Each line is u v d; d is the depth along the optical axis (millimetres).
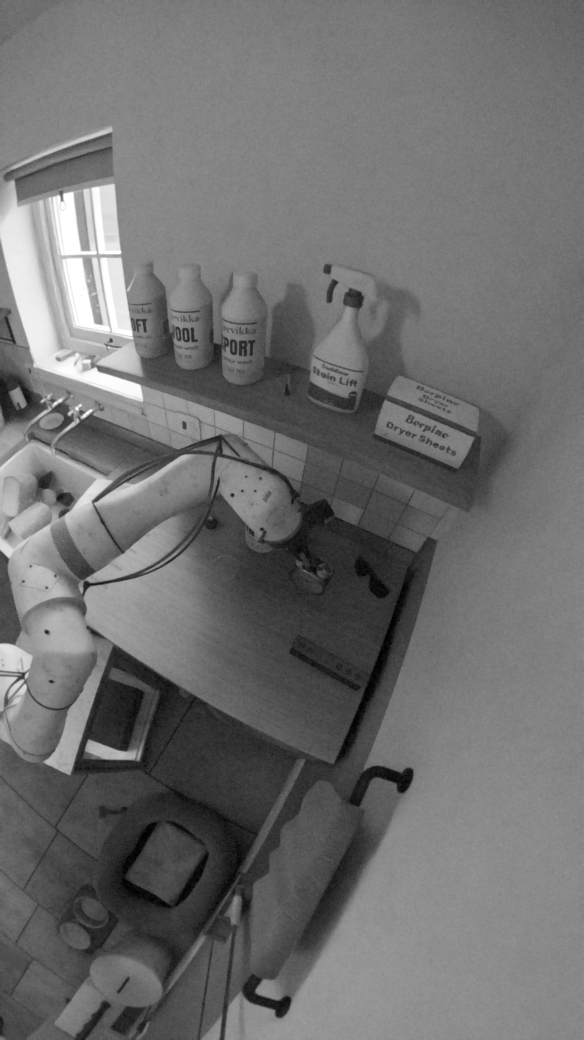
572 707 199
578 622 242
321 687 838
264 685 827
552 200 310
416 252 483
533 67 144
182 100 357
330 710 803
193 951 721
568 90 148
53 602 483
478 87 217
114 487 575
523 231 373
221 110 368
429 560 963
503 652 351
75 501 1418
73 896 842
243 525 1113
